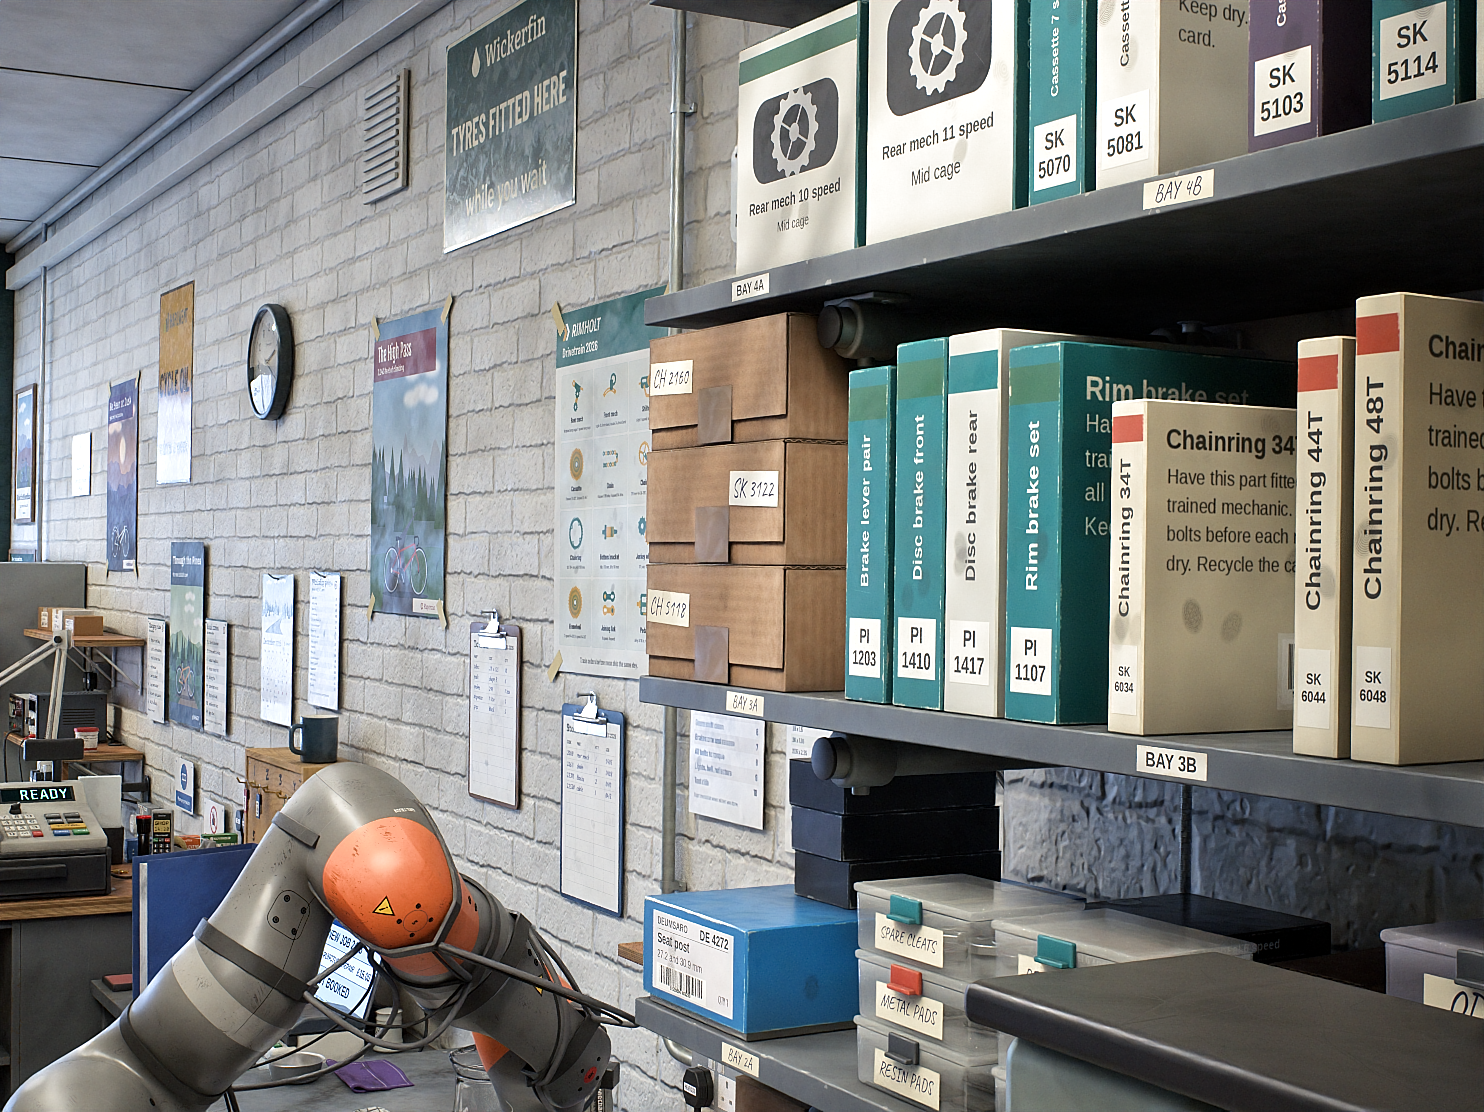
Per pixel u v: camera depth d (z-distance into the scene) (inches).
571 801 126.68
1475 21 32.66
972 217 44.36
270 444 188.04
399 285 157.31
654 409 57.09
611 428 122.66
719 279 111.07
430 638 150.33
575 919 126.86
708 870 111.25
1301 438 35.38
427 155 152.11
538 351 133.00
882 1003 47.46
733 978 52.82
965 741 43.68
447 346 147.48
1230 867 55.35
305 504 178.38
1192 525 39.51
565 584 128.29
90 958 170.37
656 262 117.84
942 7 45.47
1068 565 41.30
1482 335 34.54
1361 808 33.67
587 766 124.64
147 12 180.06
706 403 54.33
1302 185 35.20
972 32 44.44
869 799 55.77
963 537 44.12
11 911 165.98
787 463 50.73
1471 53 32.61
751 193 53.07
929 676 45.20
